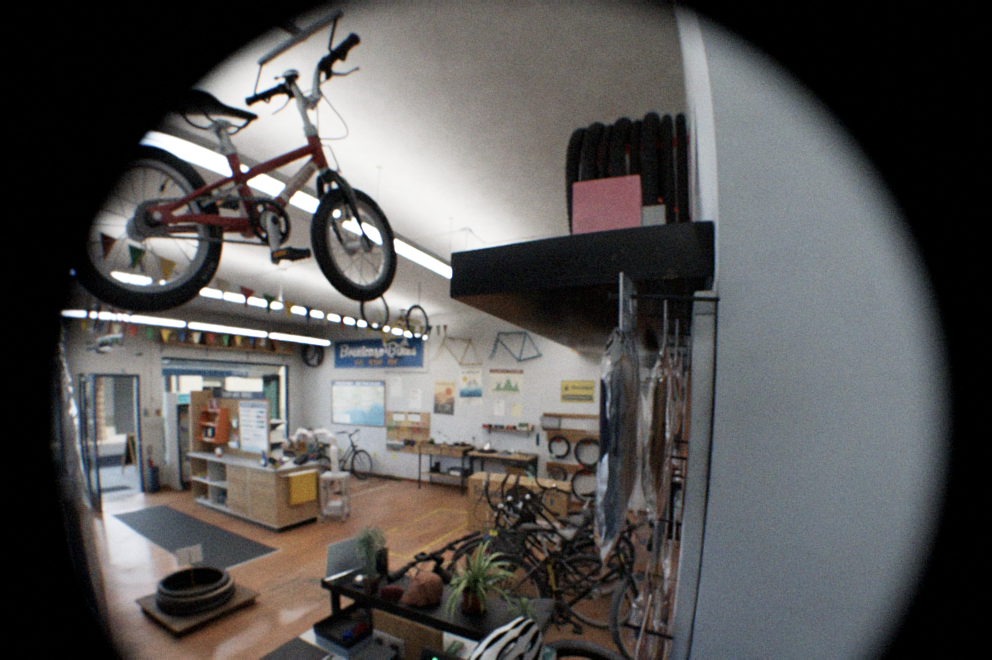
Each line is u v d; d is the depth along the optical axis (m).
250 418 5.734
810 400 0.254
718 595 0.285
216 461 5.906
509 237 3.828
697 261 0.320
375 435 8.823
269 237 0.821
